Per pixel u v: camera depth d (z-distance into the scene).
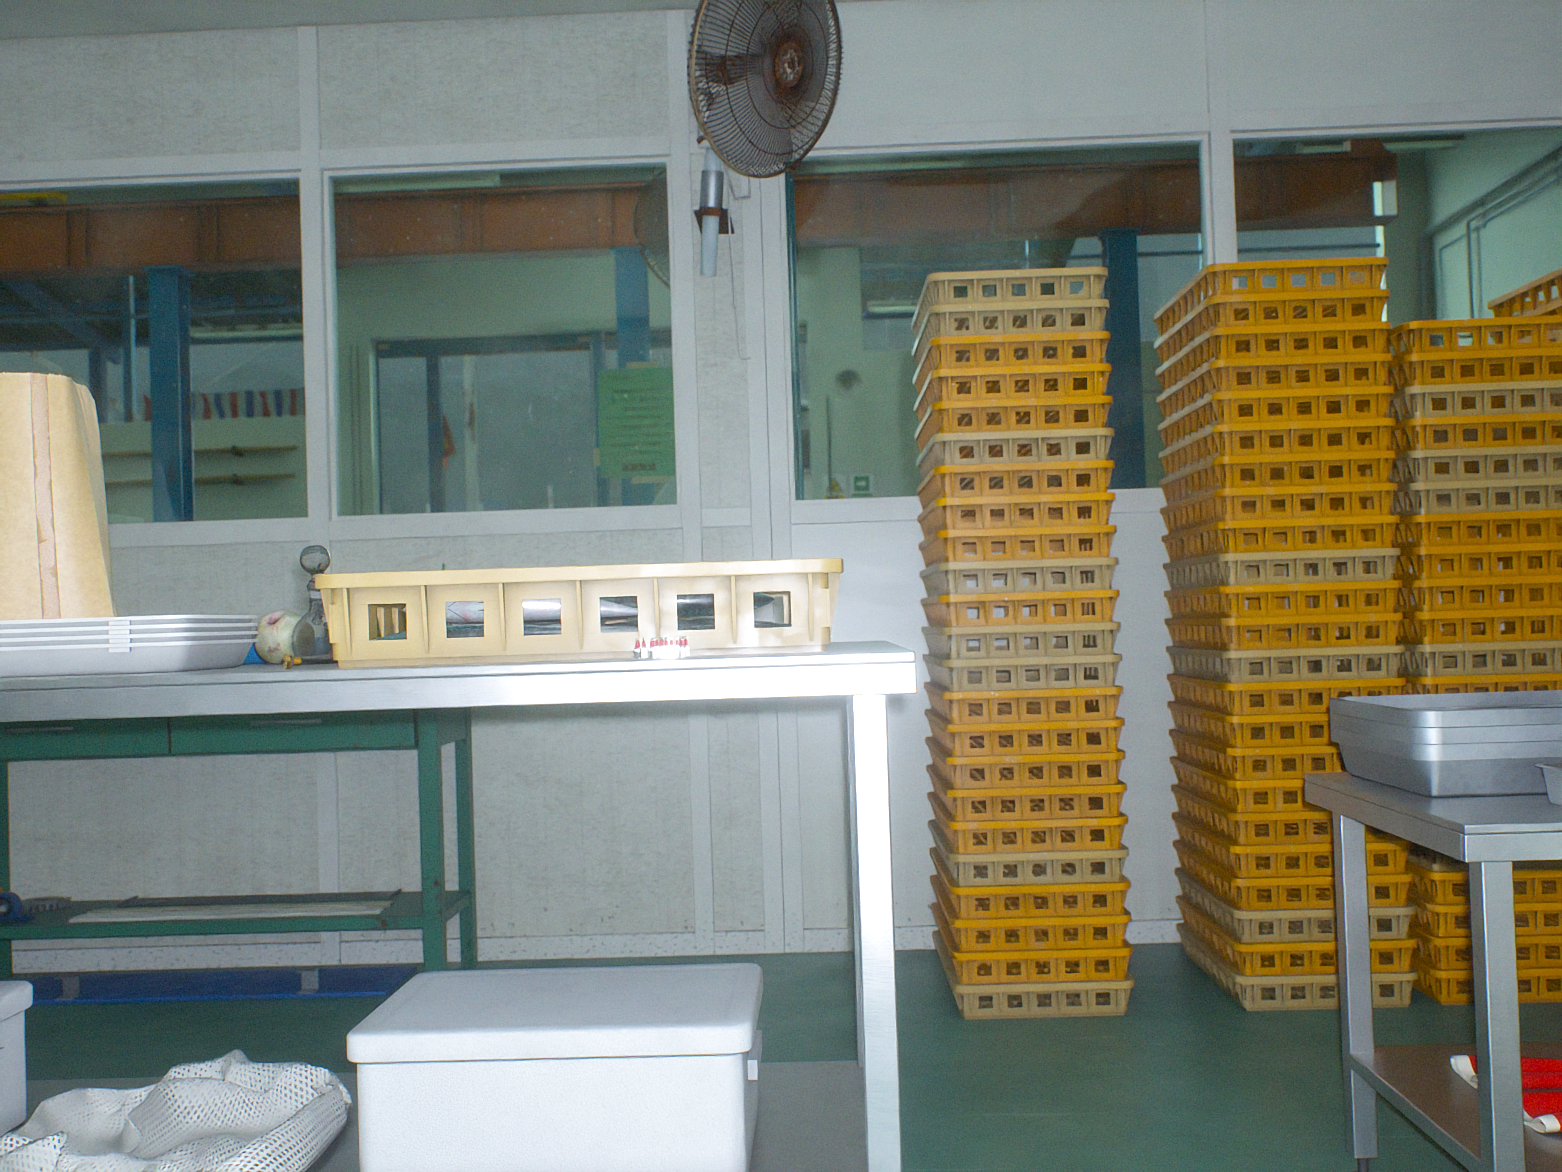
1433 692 3.316
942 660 3.324
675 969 2.133
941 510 3.352
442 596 1.703
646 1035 1.825
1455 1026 3.134
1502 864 1.810
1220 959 3.458
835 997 3.541
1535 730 2.001
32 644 1.712
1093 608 3.533
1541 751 2.001
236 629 1.865
